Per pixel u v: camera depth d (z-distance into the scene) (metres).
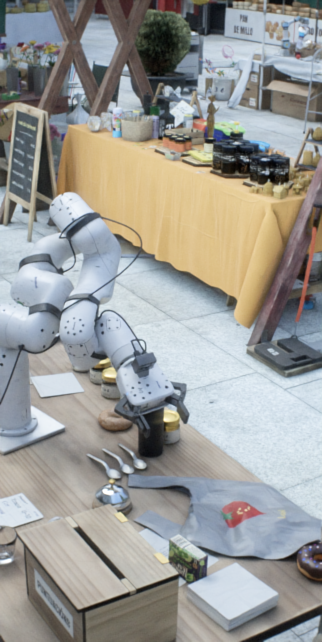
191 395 4.262
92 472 2.056
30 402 2.202
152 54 11.144
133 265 5.925
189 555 1.667
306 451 3.808
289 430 3.974
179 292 5.494
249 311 4.751
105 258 2.070
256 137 10.048
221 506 1.939
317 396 4.281
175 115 6.161
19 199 6.407
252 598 1.611
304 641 2.717
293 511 1.905
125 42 6.468
